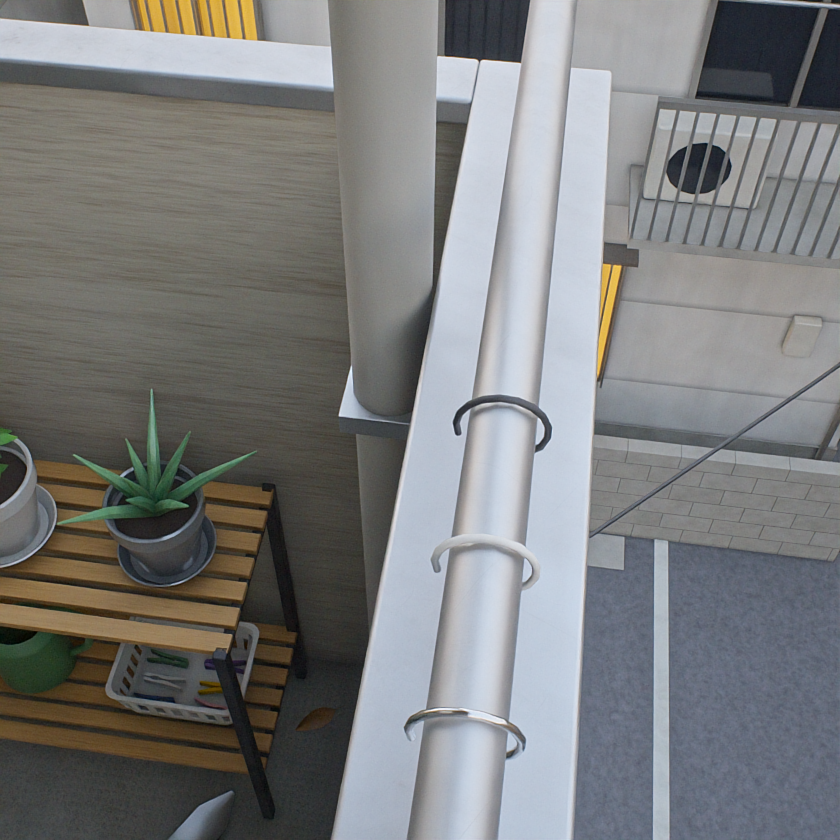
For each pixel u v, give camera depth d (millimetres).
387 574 579
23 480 1192
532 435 510
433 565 478
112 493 1177
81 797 1583
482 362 537
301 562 1489
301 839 1546
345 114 602
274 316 1106
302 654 1650
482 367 535
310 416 1228
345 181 643
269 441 1278
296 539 1444
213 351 1164
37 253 1084
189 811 1571
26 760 1618
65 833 1550
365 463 860
